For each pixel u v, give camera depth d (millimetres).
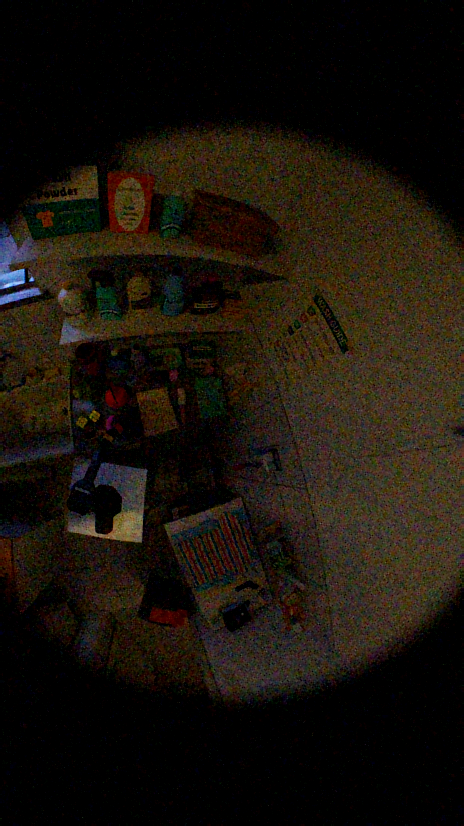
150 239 304
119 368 909
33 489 1081
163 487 1648
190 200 313
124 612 1035
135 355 880
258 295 676
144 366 1037
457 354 174
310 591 643
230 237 354
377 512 372
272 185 292
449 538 182
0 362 451
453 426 200
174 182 246
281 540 777
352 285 333
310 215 334
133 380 986
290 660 470
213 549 1013
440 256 137
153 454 1700
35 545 676
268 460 770
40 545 731
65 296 365
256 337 753
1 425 608
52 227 179
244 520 1159
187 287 680
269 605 1001
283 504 793
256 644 646
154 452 1709
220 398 1063
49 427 921
